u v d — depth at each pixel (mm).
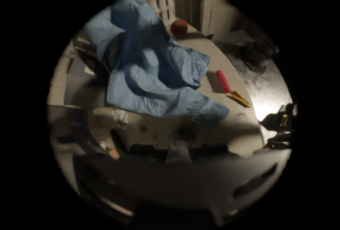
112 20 53
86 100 138
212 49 165
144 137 215
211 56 168
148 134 212
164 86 164
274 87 171
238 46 218
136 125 221
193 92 129
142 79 146
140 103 157
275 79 162
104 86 165
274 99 176
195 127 183
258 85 207
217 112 137
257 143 135
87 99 139
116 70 107
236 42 218
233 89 158
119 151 206
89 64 114
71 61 141
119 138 226
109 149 266
